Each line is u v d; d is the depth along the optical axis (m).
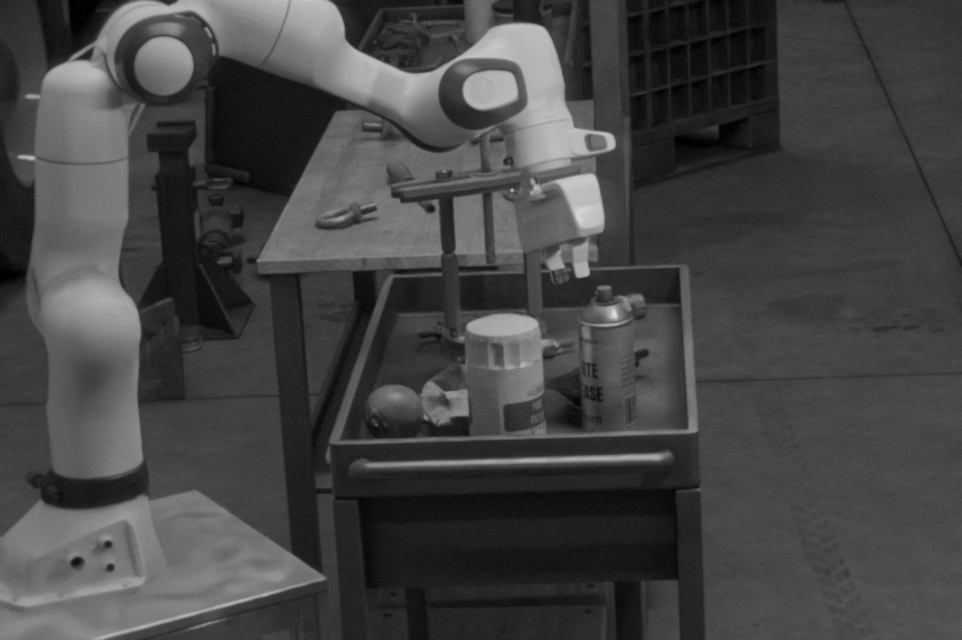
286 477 3.822
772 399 5.730
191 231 6.442
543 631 4.266
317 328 6.454
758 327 6.254
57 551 3.108
